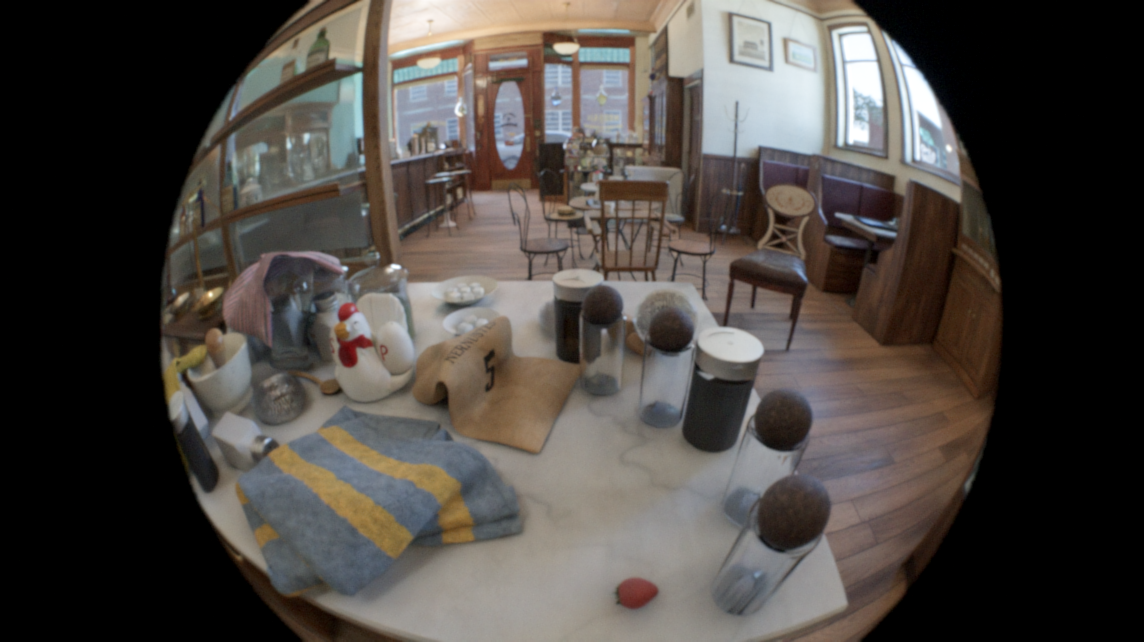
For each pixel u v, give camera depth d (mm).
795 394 238
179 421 195
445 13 5024
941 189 2208
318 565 189
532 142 8146
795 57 3685
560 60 7615
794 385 1947
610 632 203
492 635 198
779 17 3425
